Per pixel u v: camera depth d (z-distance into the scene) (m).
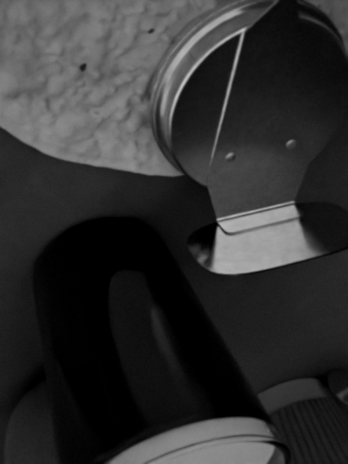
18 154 0.219
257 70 0.204
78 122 0.214
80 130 0.216
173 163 0.228
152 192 0.252
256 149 0.225
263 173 0.233
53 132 0.213
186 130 0.211
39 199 0.236
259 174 0.233
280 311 0.341
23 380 0.308
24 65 0.195
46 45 0.194
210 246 0.228
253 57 0.200
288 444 0.367
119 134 0.223
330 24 0.211
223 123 0.213
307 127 0.225
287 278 0.322
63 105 0.210
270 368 0.380
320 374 0.406
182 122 0.209
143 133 0.228
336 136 0.263
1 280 0.258
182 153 0.217
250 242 0.228
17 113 0.205
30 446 0.275
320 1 0.214
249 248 0.225
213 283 0.305
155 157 0.234
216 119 0.212
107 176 0.239
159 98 0.209
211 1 0.200
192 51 0.200
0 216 0.235
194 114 0.208
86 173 0.234
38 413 0.282
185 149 0.216
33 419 0.282
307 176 0.274
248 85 0.206
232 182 0.231
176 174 0.240
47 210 0.240
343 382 0.403
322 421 0.374
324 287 0.339
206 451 0.203
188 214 0.267
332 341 0.382
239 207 0.240
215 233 0.235
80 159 0.224
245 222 0.238
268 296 0.327
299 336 0.365
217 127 0.214
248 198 0.239
